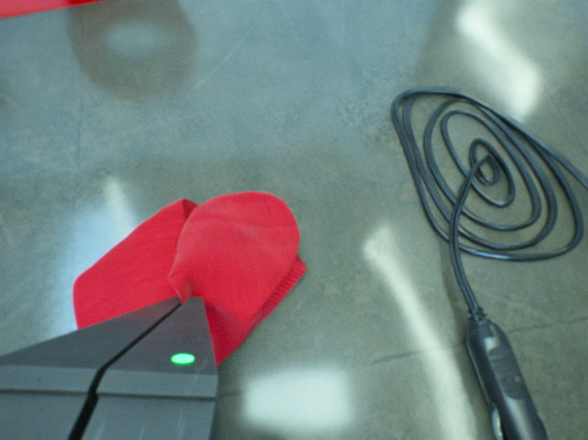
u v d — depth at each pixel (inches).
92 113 9.79
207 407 3.26
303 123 10.32
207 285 6.89
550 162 10.33
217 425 3.67
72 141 9.37
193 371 3.46
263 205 8.97
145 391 3.23
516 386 7.14
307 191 9.39
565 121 11.27
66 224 8.43
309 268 8.52
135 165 9.24
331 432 7.15
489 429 7.44
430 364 7.86
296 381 7.47
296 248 8.34
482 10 13.22
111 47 10.83
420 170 9.88
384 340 7.98
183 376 3.37
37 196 8.65
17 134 9.30
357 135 10.31
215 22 11.70
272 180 9.43
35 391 3.16
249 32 11.66
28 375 3.22
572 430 7.58
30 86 9.96
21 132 9.34
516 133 10.89
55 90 9.99
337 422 7.23
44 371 3.26
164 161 9.37
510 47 12.51
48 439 2.94
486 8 13.29
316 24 12.11
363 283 8.48
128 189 8.94
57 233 8.32
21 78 10.05
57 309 7.64
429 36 12.38
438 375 7.78
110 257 7.61
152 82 10.43
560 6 13.72
